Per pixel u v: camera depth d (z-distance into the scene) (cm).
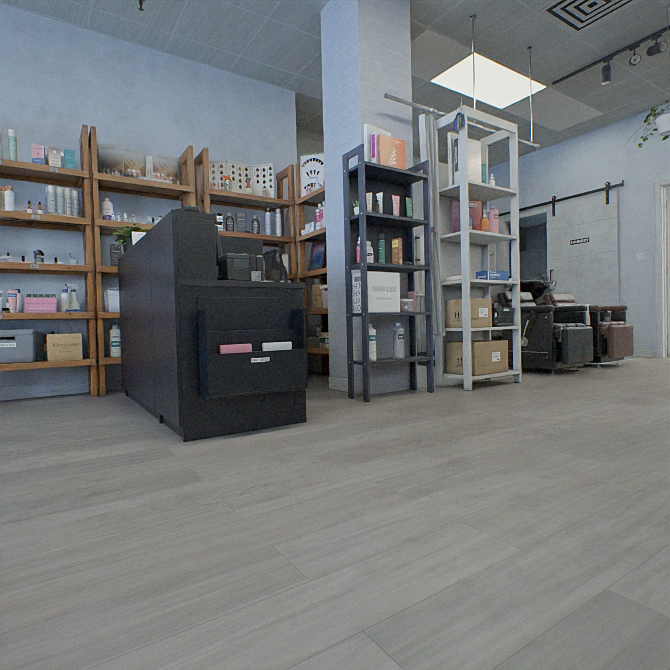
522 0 347.1
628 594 83.9
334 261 347.7
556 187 637.5
